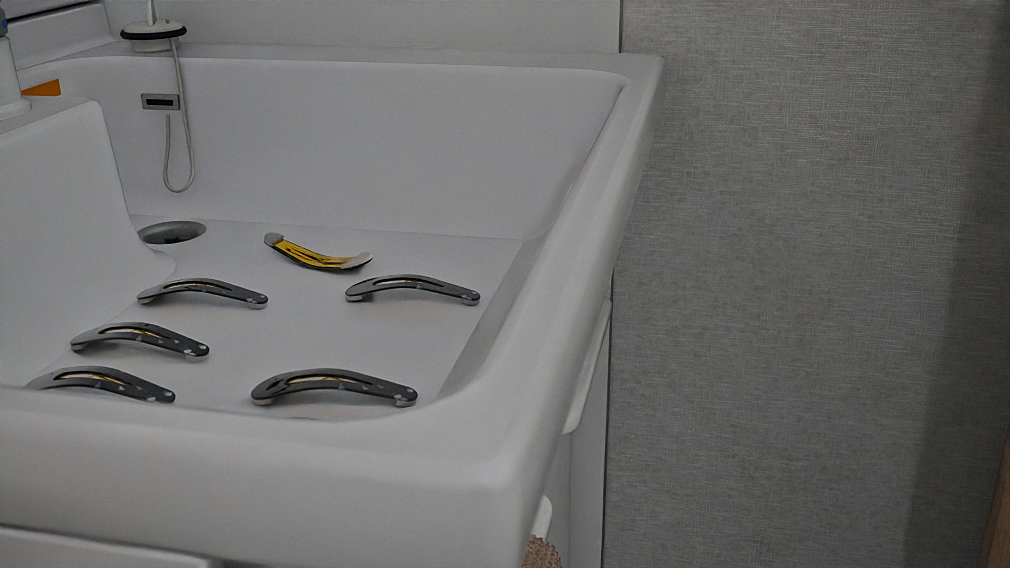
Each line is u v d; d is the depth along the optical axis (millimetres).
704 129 802
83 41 837
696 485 928
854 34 751
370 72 752
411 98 751
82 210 625
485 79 735
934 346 830
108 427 266
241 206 796
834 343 847
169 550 277
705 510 936
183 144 802
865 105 769
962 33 734
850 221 805
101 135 644
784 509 918
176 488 264
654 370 893
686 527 948
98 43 852
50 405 275
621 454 932
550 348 308
